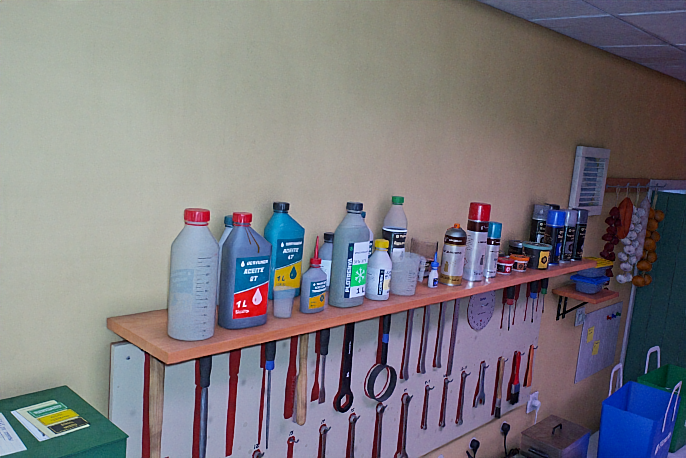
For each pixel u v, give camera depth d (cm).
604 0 185.1
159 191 132.8
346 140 170.7
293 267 154.8
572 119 266.5
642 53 273.2
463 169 213.7
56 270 120.0
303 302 144.1
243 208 149.5
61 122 116.1
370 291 161.0
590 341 322.2
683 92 363.1
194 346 117.1
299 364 161.0
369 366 187.9
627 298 353.4
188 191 137.9
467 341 226.6
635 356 361.8
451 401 225.6
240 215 126.3
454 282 184.7
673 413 278.9
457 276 184.7
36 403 114.6
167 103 130.8
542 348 283.4
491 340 239.4
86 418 110.8
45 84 113.0
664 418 266.5
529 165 246.4
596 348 329.7
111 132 123.2
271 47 147.5
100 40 118.7
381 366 188.5
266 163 152.2
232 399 151.5
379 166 182.3
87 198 122.0
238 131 144.7
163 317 132.2
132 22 122.5
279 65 150.0
